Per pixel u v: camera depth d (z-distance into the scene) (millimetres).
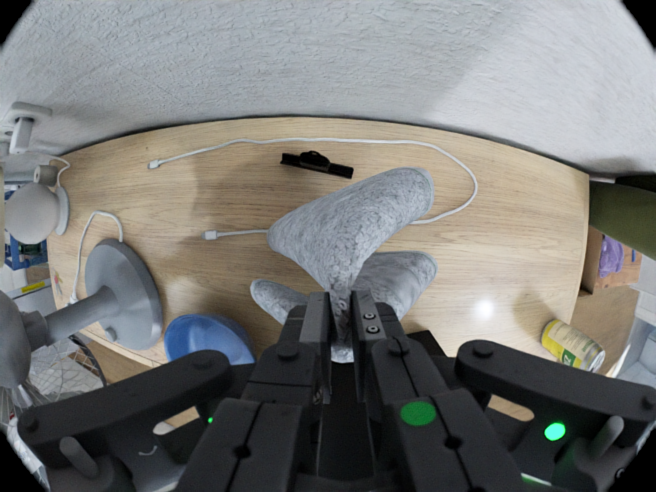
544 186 300
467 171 306
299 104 292
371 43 152
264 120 312
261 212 326
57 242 357
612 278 682
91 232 346
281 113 327
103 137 330
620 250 579
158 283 347
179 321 296
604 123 129
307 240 132
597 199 278
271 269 334
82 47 83
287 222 205
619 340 1158
